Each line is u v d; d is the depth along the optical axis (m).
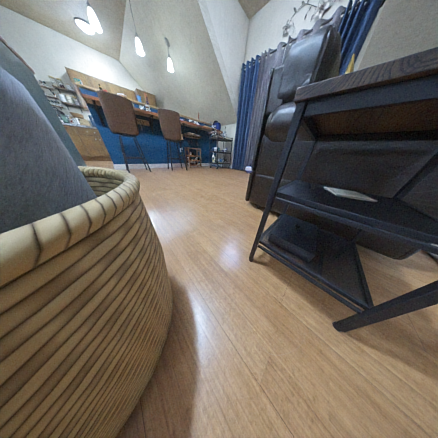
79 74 2.689
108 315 0.091
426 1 0.835
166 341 0.248
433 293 0.155
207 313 0.299
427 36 0.933
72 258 0.067
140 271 0.130
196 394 0.194
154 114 2.011
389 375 0.222
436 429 0.175
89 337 0.078
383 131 0.304
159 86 3.233
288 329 0.279
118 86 3.197
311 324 0.290
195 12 1.558
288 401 0.193
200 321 0.284
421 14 0.879
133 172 2.025
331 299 0.347
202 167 3.359
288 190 0.329
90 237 0.077
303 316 0.305
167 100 3.600
